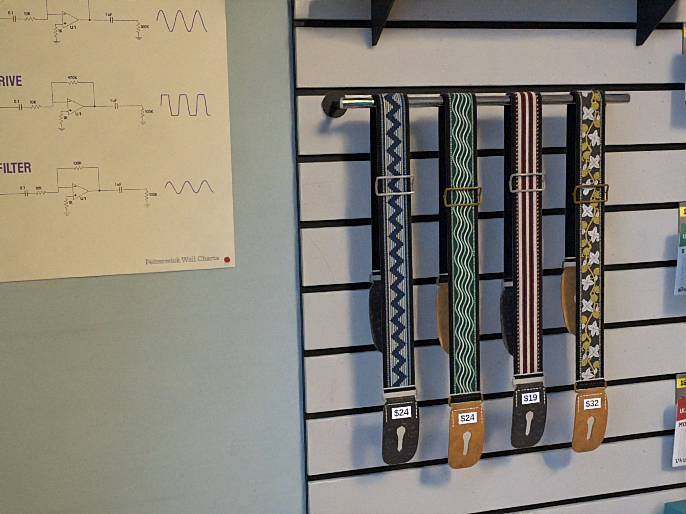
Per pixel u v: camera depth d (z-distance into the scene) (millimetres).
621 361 1702
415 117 1541
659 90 1676
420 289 1576
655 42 1652
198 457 1523
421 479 1614
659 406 1736
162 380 1493
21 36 1377
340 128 1507
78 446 1467
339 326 1542
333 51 1490
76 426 1463
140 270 1462
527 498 1677
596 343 1582
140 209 1452
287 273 1532
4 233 1400
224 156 1480
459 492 1637
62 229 1422
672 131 1681
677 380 1737
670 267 1711
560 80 1608
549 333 1666
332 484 1568
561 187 1630
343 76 1499
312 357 1536
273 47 1486
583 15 1607
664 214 1695
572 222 1574
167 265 1473
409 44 1524
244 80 1479
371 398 1572
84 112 1413
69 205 1422
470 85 1563
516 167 1507
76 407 1459
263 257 1518
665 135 1678
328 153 1506
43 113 1397
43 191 1409
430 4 1527
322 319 1532
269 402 1547
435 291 1584
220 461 1534
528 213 1521
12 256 1406
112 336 1463
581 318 1568
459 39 1548
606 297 1679
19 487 1448
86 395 1462
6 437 1435
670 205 1708
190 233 1478
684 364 1741
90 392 1463
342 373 1552
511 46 1575
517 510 1686
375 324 1494
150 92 1438
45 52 1389
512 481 1665
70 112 1408
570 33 1604
